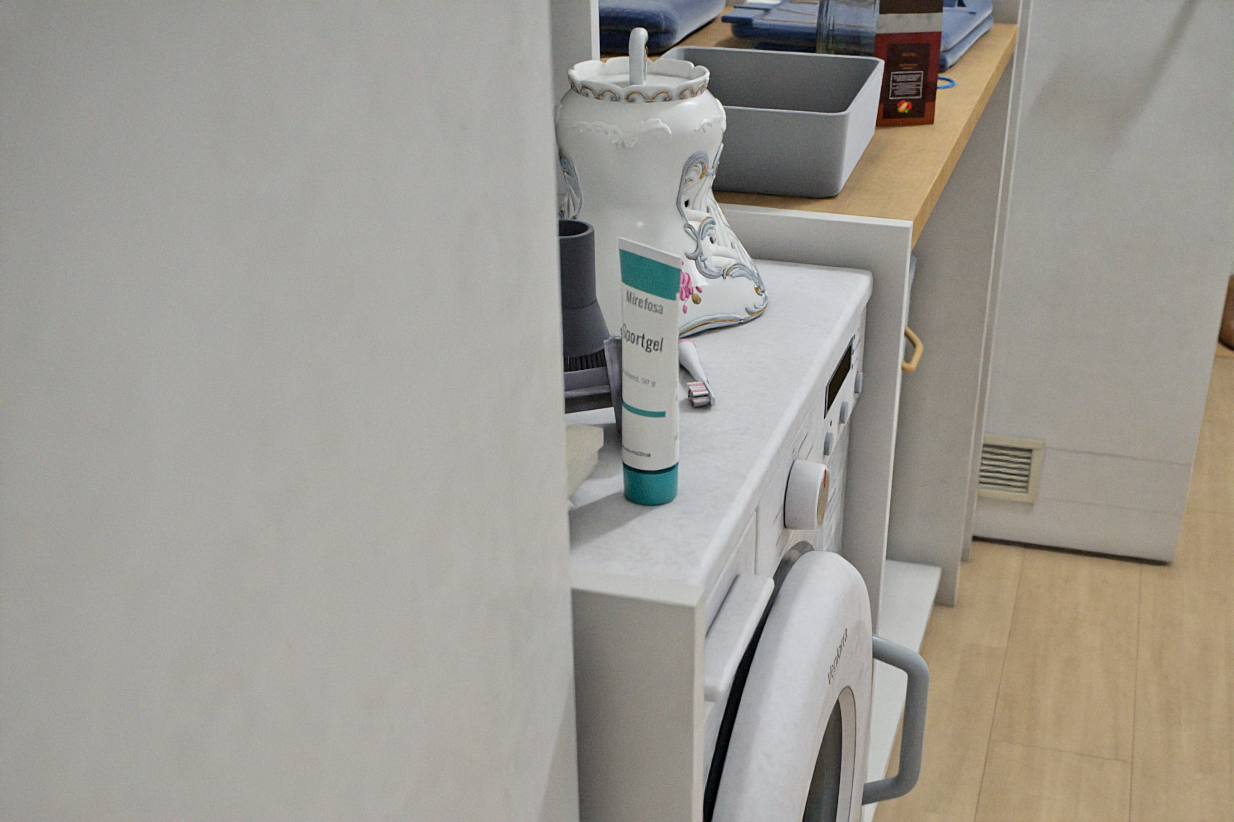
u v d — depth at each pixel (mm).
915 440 2276
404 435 437
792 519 974
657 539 791
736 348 1032
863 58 1391
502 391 506
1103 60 2166
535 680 582
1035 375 2418
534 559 561
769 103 1427
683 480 853
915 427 2266
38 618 290
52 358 283
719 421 925
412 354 434
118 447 307
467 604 503
